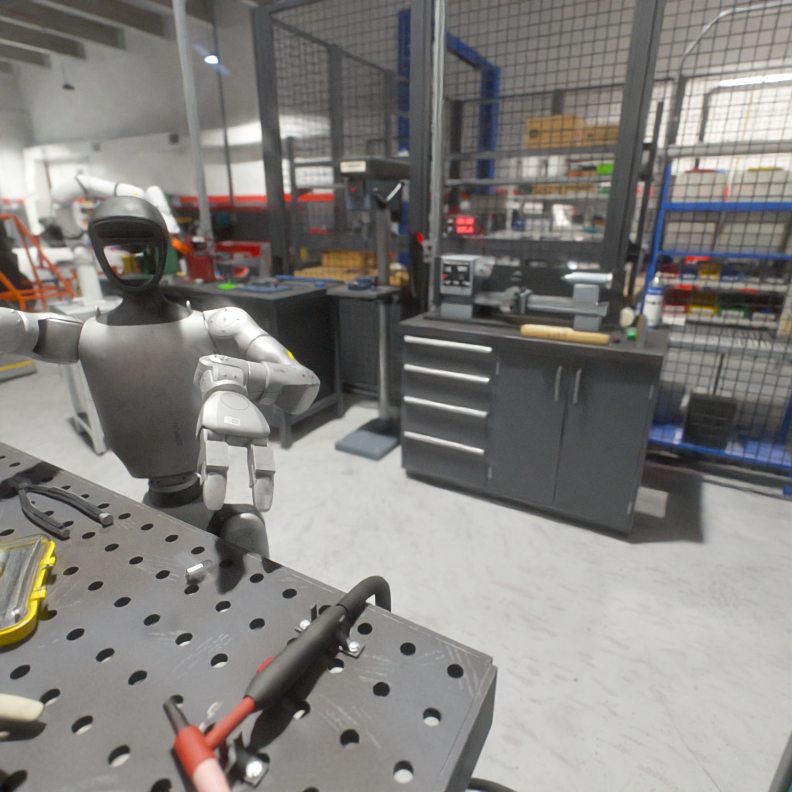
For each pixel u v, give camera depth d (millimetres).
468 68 9526
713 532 2128
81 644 487
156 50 13197
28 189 17148
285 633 500
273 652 478
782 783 400
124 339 815
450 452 2350
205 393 661
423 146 2687
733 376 4133
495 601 1751
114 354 811
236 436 610
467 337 2109
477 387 2179
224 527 1005
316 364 3038
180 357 842
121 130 14761
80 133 15723
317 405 3055
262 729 407
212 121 12972
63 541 638
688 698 1403
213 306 2805
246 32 11690
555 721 1340
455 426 2294
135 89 13990
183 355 844
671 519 2217
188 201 14259
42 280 8575
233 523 1001
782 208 2042
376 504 2327
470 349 2118
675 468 2656
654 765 1234
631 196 2277
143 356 821
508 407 2134
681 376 4131
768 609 1717
